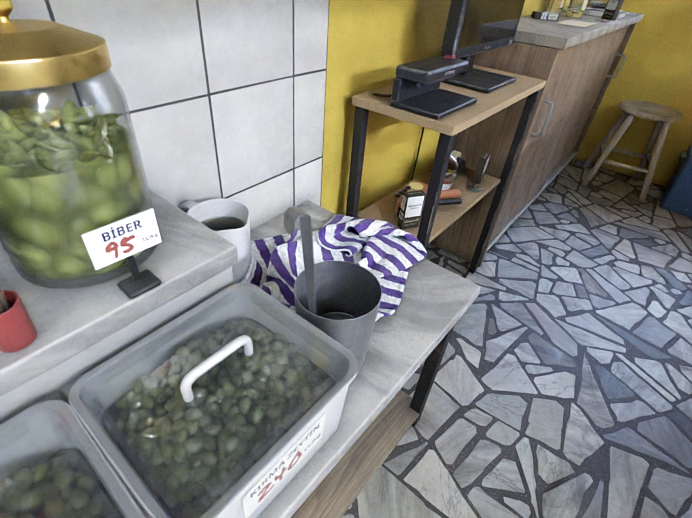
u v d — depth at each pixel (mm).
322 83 848
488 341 1317
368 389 573
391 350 632
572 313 1446
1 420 383
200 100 646
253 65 694
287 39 725
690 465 1013
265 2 656
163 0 536
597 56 1638
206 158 706
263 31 678
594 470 992
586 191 2251
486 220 1450
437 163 842
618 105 2342
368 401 558
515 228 1888
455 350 1280
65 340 394
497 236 1660
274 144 820
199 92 638
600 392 1178
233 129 723
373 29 899
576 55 1340
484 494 934
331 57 837
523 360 1260
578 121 2140
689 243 1873
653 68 2165
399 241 844
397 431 978
